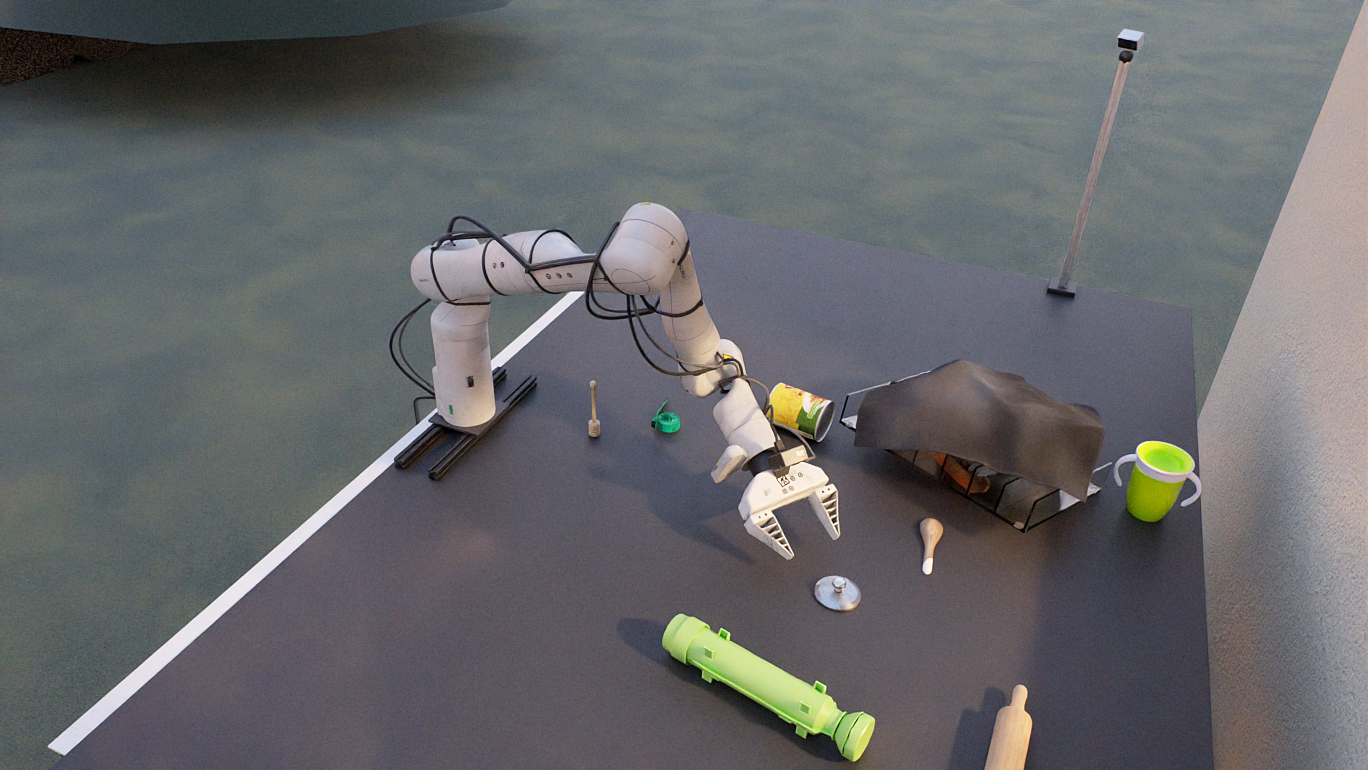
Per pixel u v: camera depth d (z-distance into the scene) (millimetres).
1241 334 2638
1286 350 2155
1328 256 2022
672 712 1210
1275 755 1595
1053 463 1494
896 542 1487
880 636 1326
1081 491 1473
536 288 1373
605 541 1469
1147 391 1873
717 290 2174
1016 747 1134
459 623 1322
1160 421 1787
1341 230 1978
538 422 1725
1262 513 2018
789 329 2035
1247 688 1823
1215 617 2169
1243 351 2563
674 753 1160
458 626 1318
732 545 1470
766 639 1315
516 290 1403
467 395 1629
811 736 1186
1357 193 1936
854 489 1593
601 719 1198
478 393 1636
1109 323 2100
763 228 2470
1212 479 2538
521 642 1298
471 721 1190
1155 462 1517
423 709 1202
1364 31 2191
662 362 1909
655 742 1172
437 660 1268
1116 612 1377
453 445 1627
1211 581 2283
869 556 1459
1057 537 1508
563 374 1861
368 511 1510
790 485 1428
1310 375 1935
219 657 1261
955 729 1201
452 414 1653
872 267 2298
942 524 1526
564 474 1603
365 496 1540
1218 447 2564
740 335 2007
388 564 1414
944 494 1589
